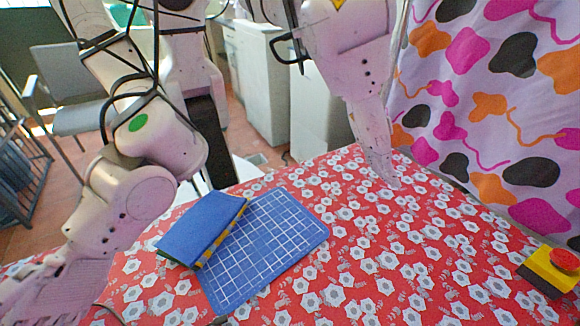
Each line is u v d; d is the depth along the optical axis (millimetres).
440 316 440
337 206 651
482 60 568
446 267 514
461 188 953
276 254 536
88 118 1587
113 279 494
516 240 566
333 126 1405
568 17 441
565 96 465
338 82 298
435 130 716
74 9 506
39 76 2512
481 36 553
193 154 347
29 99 1422
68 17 461
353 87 295
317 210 639
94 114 1614
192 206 625
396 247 552
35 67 2462
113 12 2452
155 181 296
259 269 508
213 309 447
